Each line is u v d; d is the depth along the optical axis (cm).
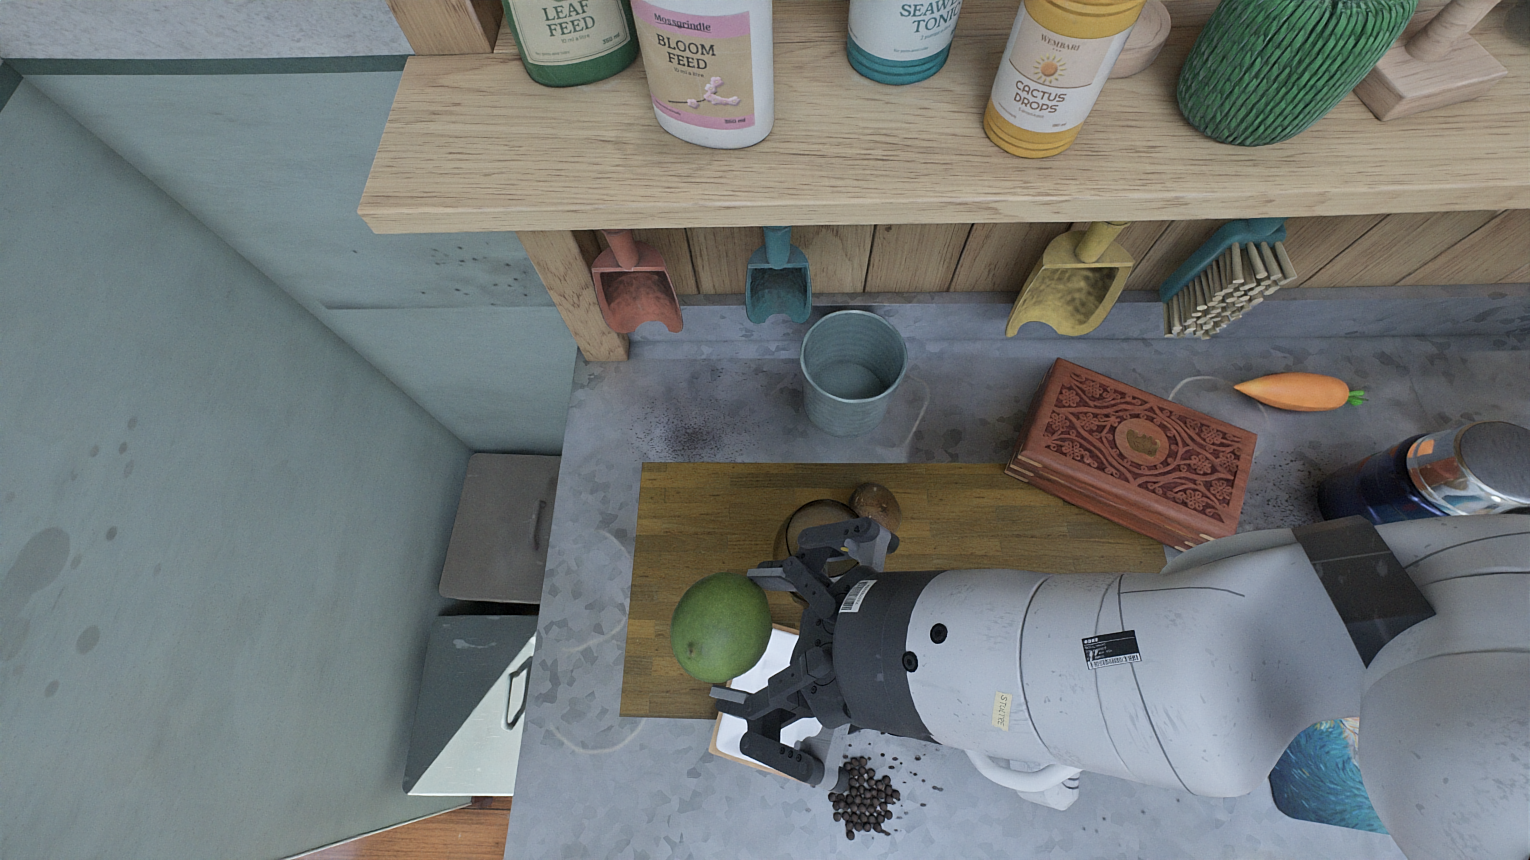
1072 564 67.2
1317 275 68.6
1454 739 14.2
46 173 56.1
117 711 61.7
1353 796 58.1
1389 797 15.3
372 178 38.6
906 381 76.8
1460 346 74.8
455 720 105.4
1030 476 68.9
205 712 70.6
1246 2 31.5
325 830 88.9
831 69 40.2
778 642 61.9
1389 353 74.9
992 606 25.2
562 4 36.0
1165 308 65.8
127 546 62.3
